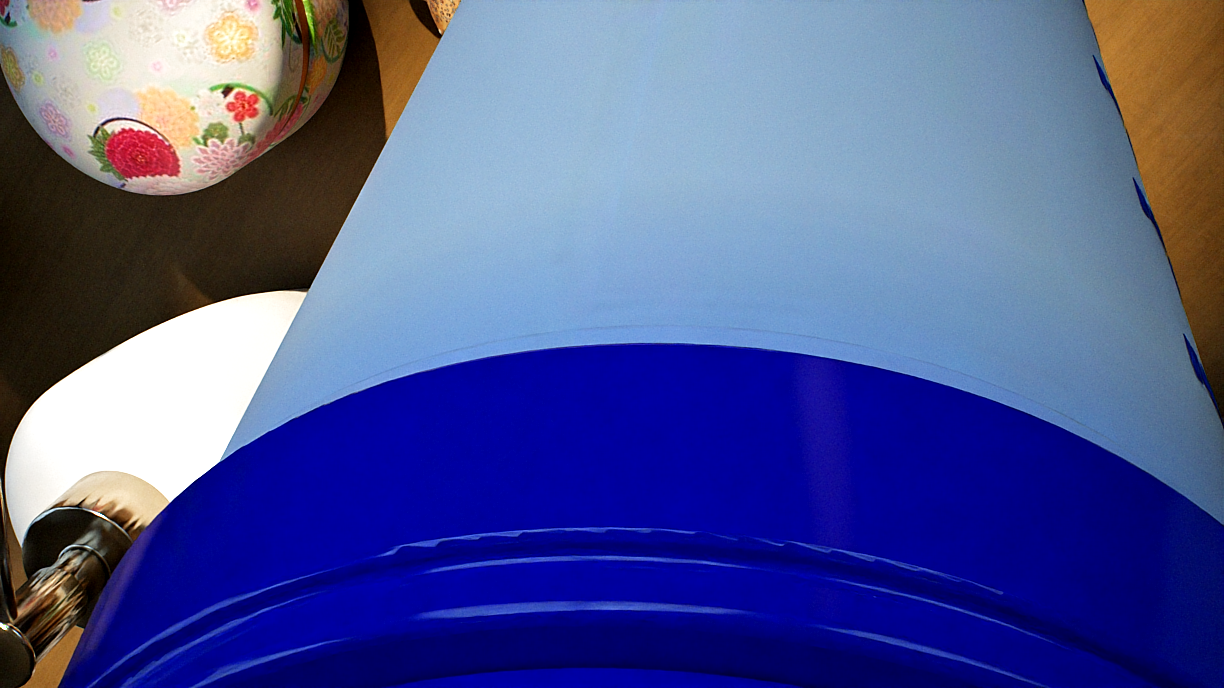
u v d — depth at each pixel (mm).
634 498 76
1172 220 499
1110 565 79
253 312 519
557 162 107
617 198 101
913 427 81
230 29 468
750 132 106
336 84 549
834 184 102
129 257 593
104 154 488
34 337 615
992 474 80
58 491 472
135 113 476
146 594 87
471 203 107
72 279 602
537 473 78
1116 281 108
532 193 105
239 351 490
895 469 79
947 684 73
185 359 476
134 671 84
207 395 465
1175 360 108
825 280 94
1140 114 490
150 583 88
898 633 73
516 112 116
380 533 78
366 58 543
